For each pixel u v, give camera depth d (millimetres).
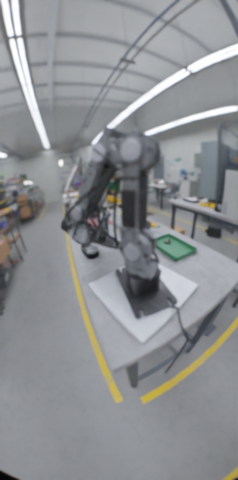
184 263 528
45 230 3360
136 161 246
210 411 345
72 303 1315
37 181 6965
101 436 280
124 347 256
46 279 1654
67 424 323
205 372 610
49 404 424
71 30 1197
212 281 417
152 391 561
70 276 1722
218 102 3265
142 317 317
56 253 2274
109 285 431
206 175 2797
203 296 367
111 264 558
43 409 378
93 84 4310
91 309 359
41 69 2516
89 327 1064
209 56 903
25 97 1692
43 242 2702
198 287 403
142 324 298
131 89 5081
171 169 6741
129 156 242
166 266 522
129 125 8126
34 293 1407
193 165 5439
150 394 543
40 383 550
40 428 245
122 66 3266
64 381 606
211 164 2584
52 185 7470
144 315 317
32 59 1858
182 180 5903
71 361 761
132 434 298
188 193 5544
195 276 452
